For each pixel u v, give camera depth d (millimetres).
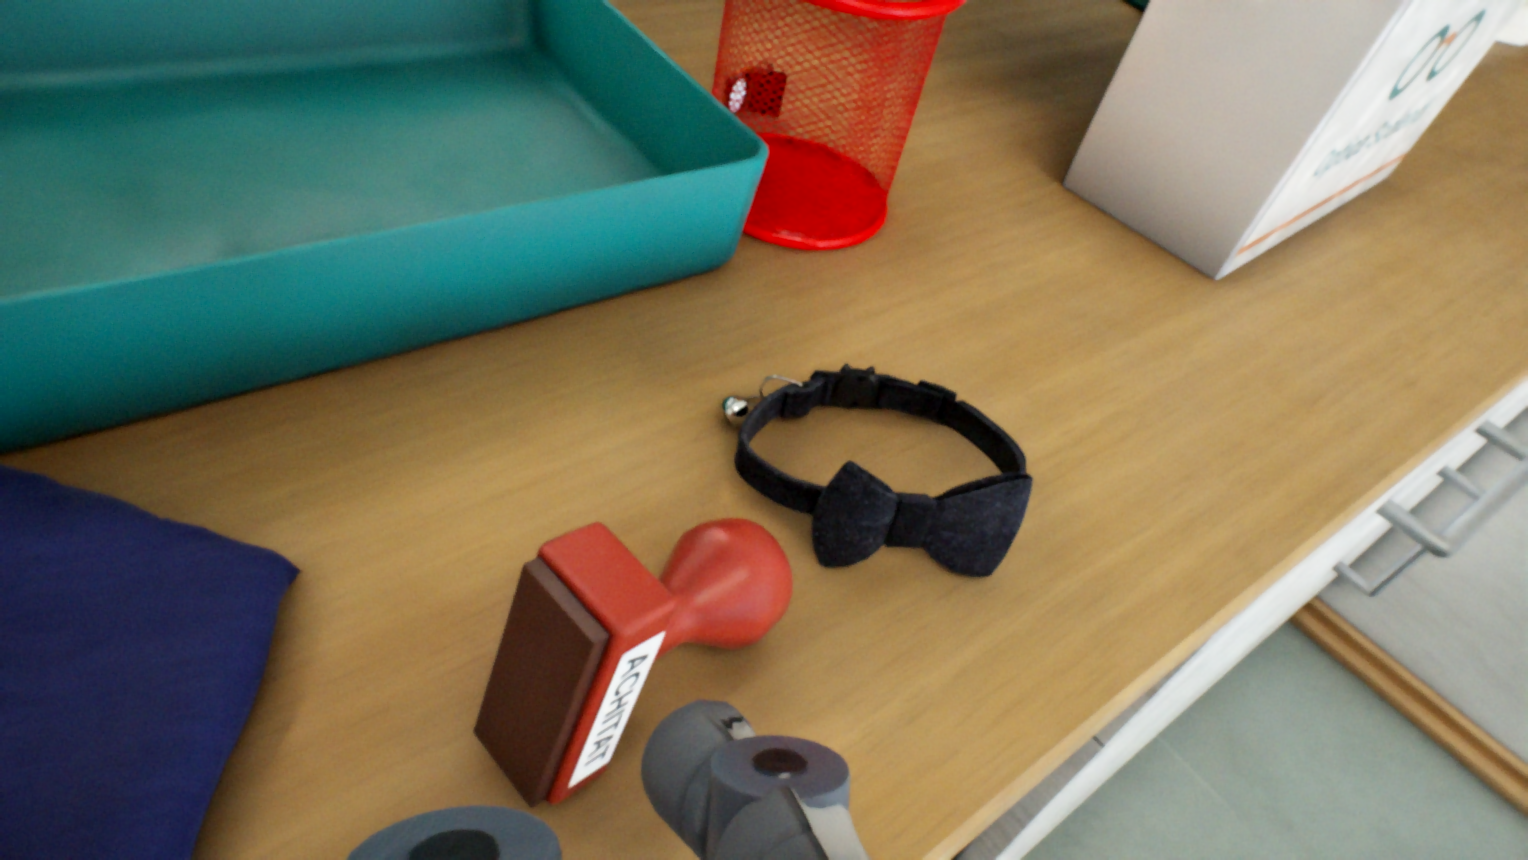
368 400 271
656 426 285
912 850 209
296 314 250
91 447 243
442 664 218
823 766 122
